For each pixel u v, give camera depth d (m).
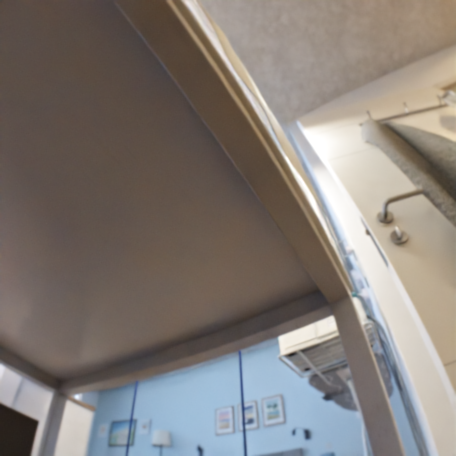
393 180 0.939
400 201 0.852
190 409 4.278
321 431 3.110
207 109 0.307
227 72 0.321
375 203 0.884
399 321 0.809
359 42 1.864
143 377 0.717
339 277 0.492
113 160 0.383
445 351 0.486
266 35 1.840
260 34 1.834
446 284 0.593
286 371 3.968
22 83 0.299
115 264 0.507
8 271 0.510
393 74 1.956
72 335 0.660
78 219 0.441
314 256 0.456
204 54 0.270
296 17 1.759
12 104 0.313
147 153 0.381
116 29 0.277
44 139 0.352
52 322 0.624
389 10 1.691
